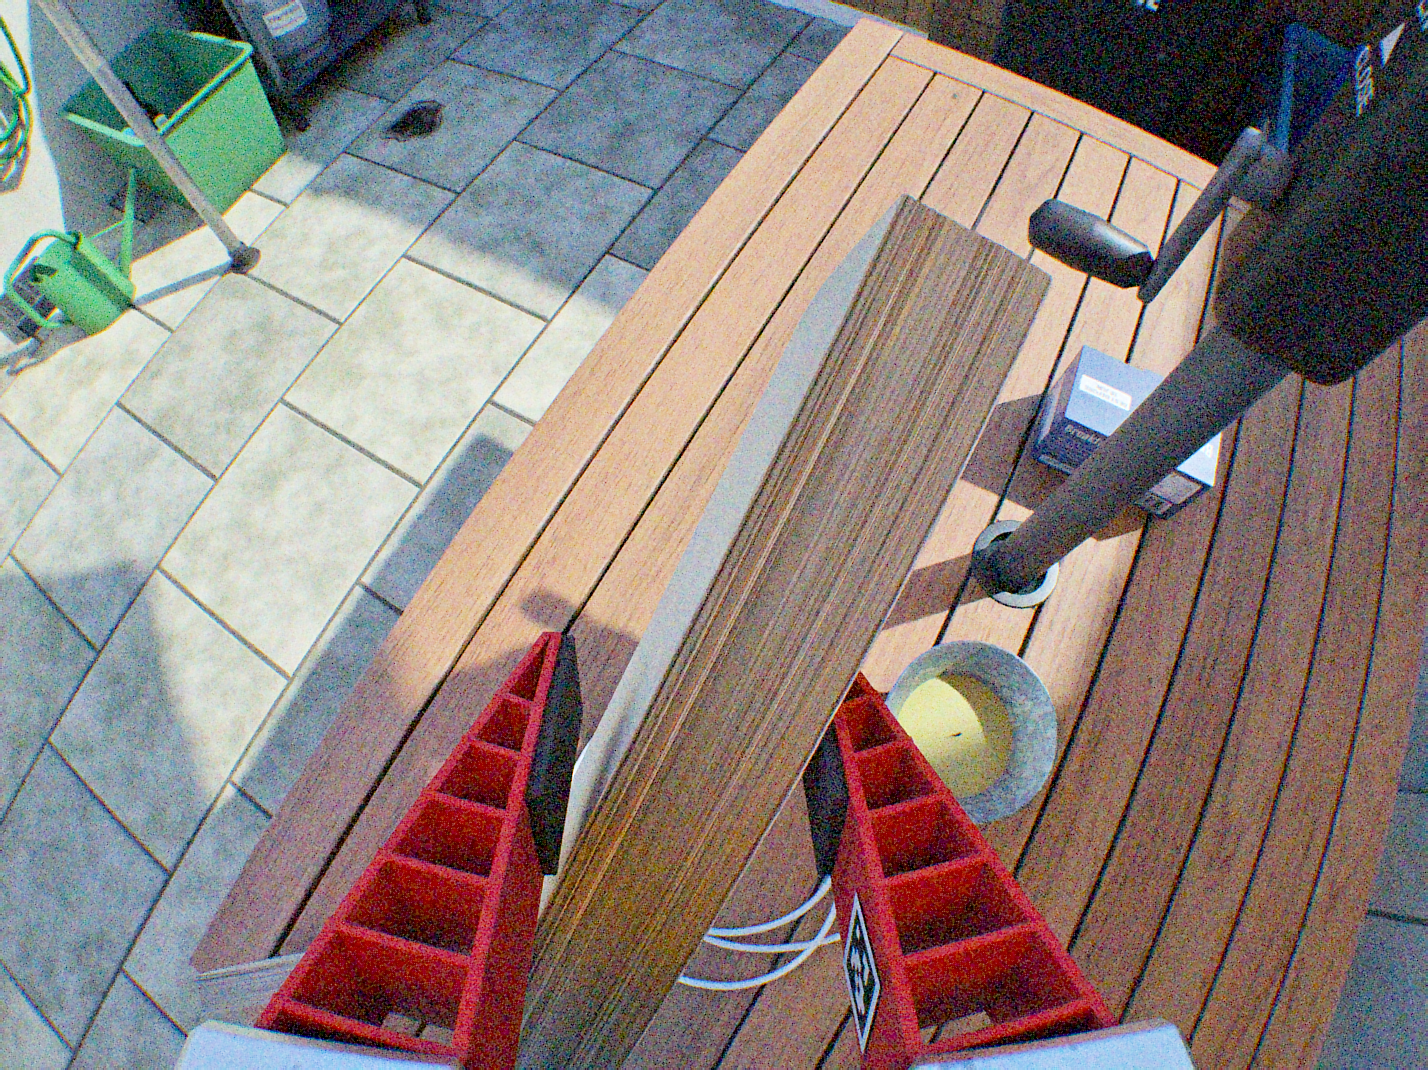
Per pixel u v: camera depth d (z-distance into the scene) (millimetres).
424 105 1810
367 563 1336
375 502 1375
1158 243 659
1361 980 729
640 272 1561
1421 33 130
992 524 550
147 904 1095
